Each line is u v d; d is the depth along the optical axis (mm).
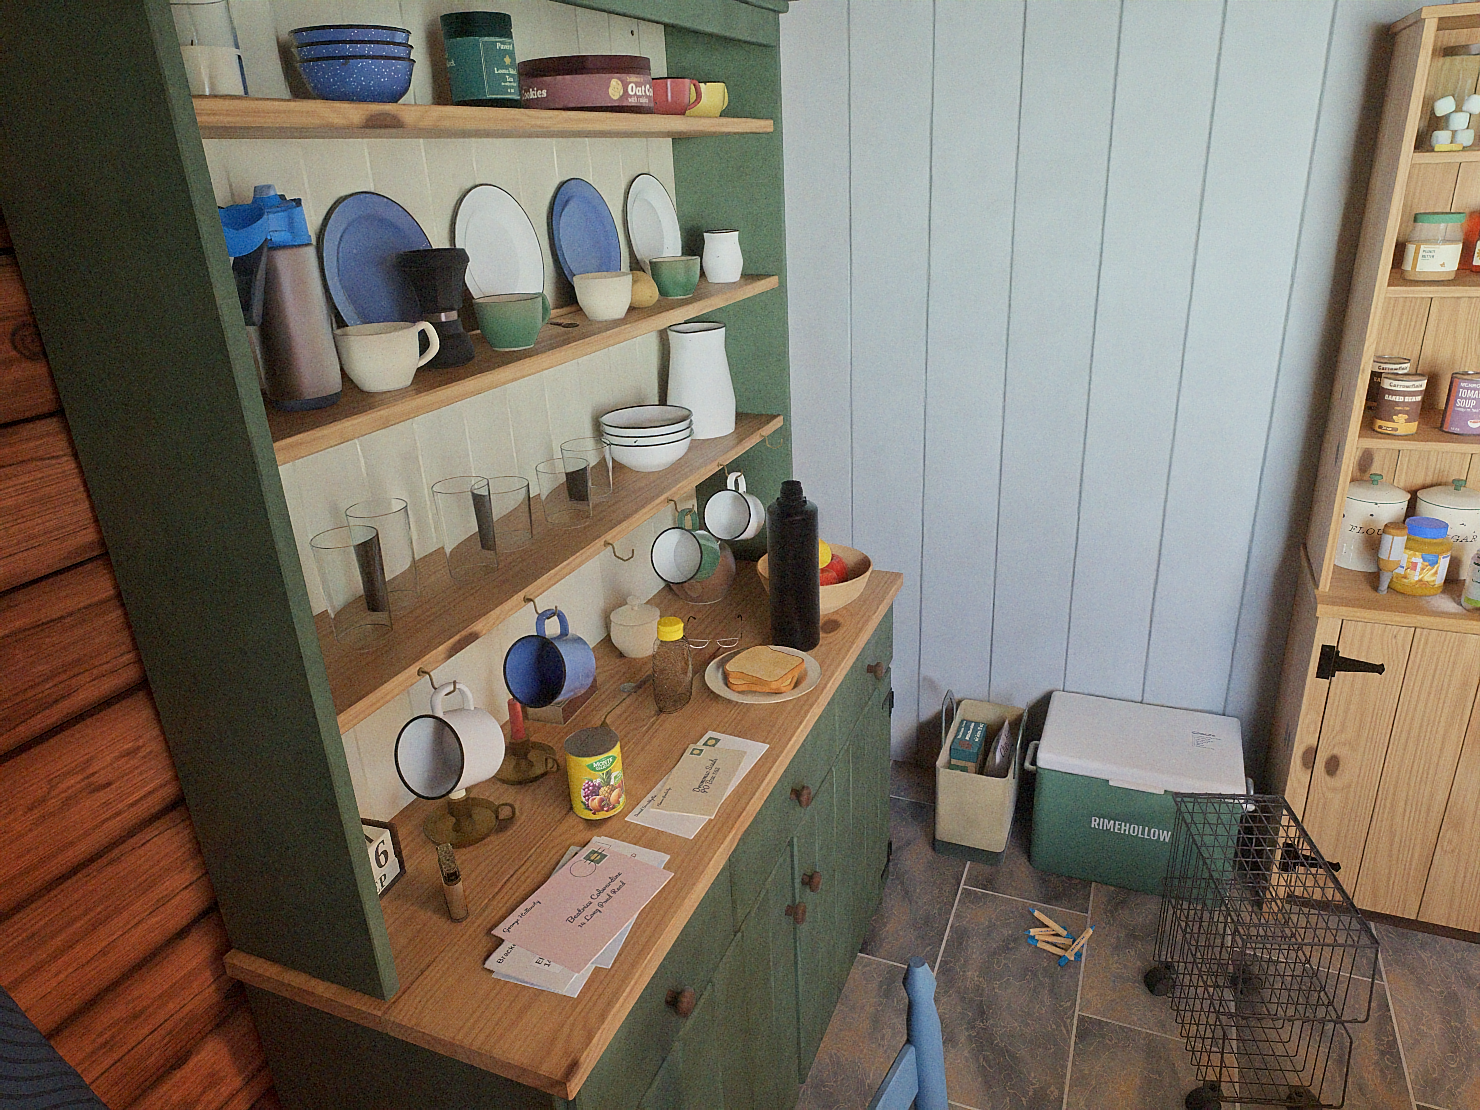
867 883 2148
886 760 2195
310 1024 1148
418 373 1141
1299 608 2267
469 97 1197
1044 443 2463
